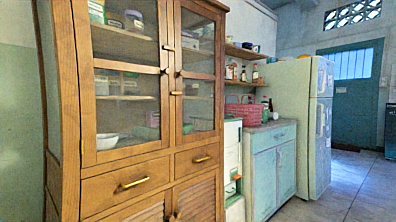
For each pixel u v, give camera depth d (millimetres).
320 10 4213
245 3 1992
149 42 783
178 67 824
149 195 758
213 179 1041
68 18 558
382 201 1978
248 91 2133
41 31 793
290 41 4634
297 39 4525
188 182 899
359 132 3836
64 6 552
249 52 1734
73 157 577
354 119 3872
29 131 882
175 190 846
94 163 615
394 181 2447
